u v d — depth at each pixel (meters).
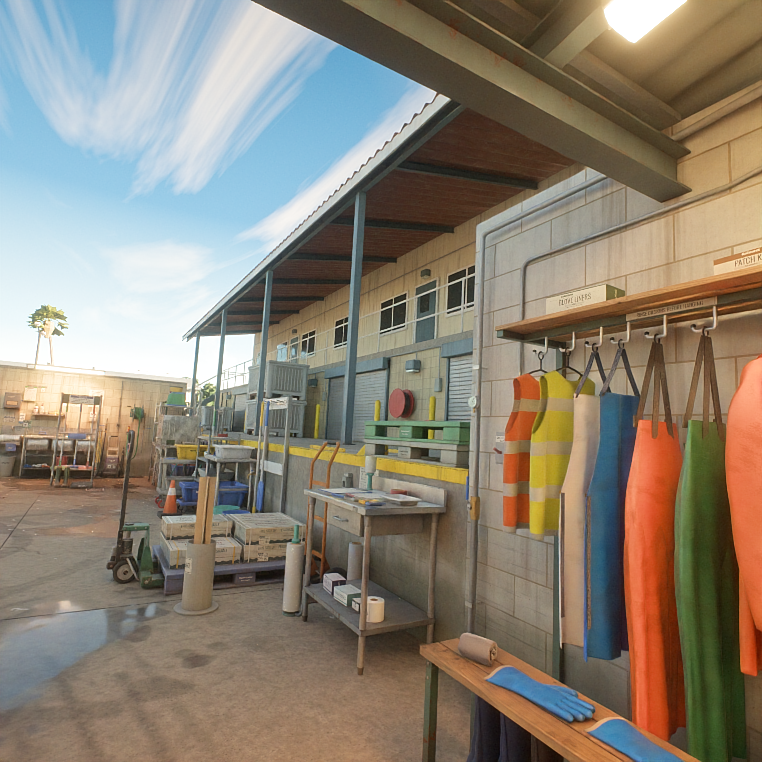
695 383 1.507
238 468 6.934
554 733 1.314
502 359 2.705
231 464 7.634
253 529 4.141
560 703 1.417
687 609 1.363
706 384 1.504
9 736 1.949
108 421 11.372
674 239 1.941
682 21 1.613
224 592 3.780
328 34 1.244
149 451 11.763
